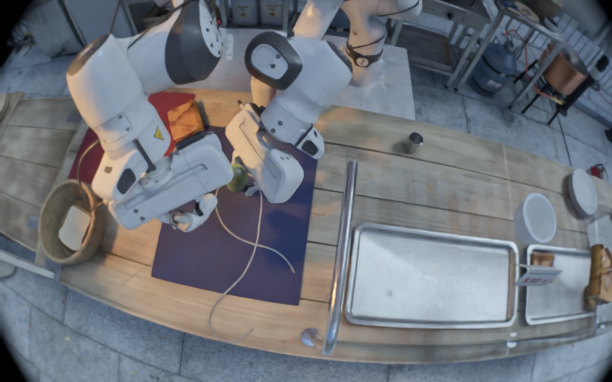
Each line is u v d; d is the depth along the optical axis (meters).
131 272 0.664
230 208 0.743
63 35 1.765
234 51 1.061
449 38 2.063
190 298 0.659
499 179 0.842
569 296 0.708
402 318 0.675
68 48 1.954
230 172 0.451
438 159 0.846
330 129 0.853
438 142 0.869
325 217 0.758
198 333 0.630
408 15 0.738
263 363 1.375
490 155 0.872
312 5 0.532
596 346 1.412
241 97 0.874
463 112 2.058
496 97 2.172
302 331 0.654
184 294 0.661
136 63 0.330
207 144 0.418
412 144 0.808
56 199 0.651
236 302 0.666
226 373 1.335
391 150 0.843
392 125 0.876
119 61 0.281
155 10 2.099
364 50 0.891
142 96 0.332
